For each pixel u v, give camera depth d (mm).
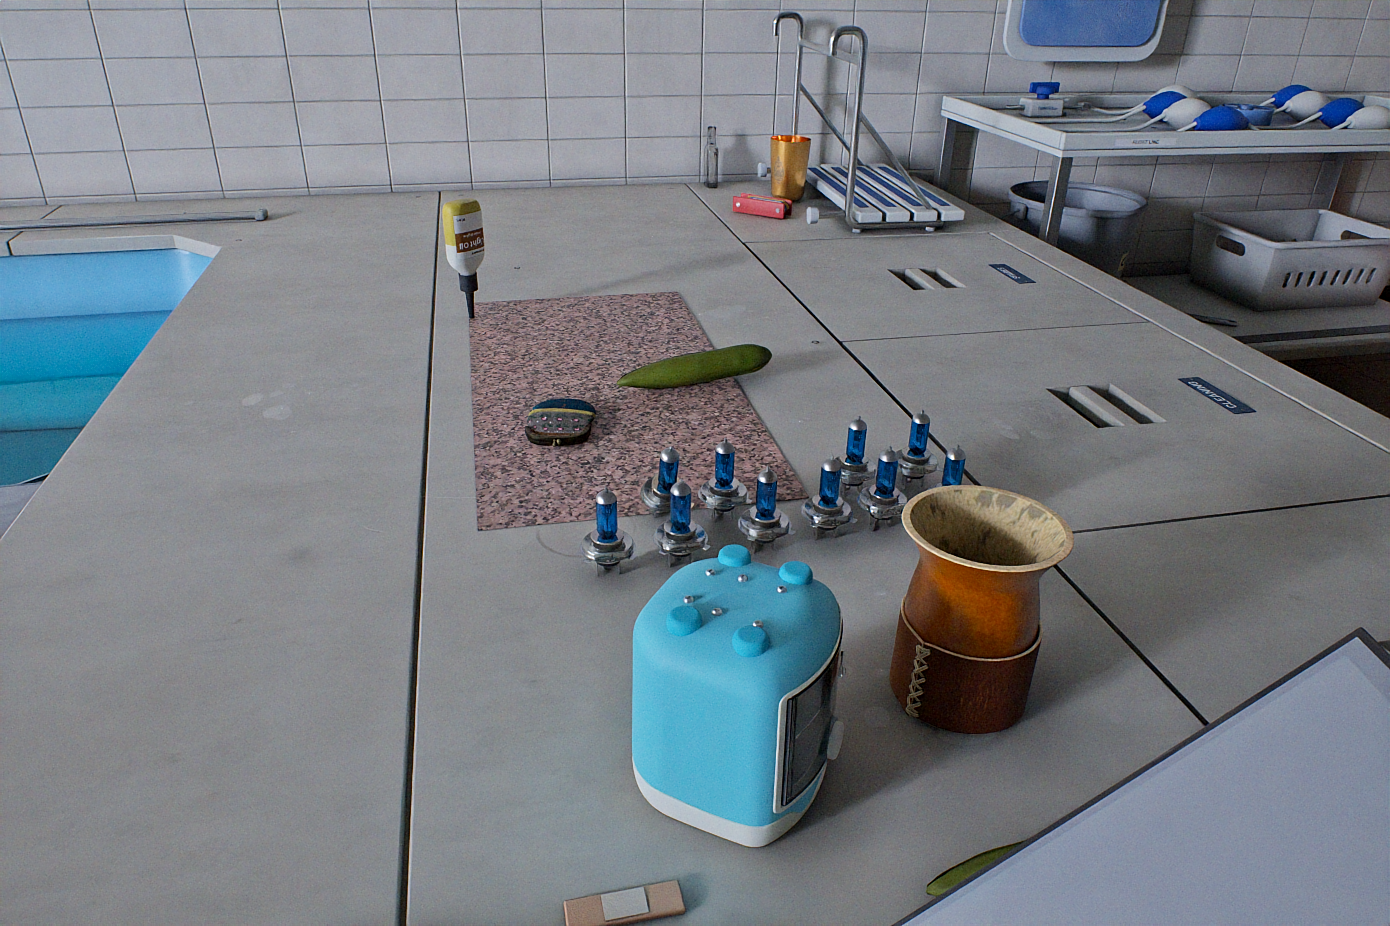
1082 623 700
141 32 1664
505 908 484
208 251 1549
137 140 1741
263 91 1749
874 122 2022
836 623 514
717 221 1711
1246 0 2071
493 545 778
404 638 672
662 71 1883
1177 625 702
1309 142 1716
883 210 1660
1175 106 1805
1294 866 335
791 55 1922
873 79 1979
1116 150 1643
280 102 1764
